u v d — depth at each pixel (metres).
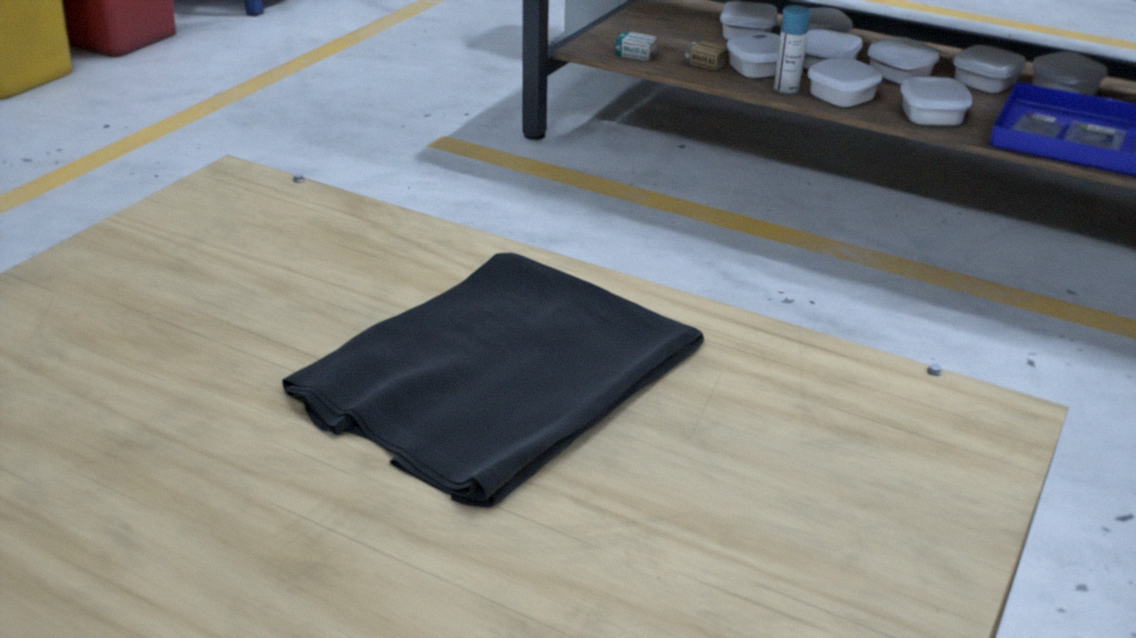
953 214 2.899
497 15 4.035
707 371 1.115
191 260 1.264
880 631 0.852
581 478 0.984
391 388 1.047
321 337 1.148
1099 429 2.200
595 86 3.529
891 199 2.959
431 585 0.880
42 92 3.402
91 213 2.808
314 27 3.898
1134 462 2.122
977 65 2.927
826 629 0.852
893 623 0.859
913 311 2.526
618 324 1.157
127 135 3.173
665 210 2.883
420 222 1.345
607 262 2.670
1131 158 2.555
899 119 2.802
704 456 1.011
